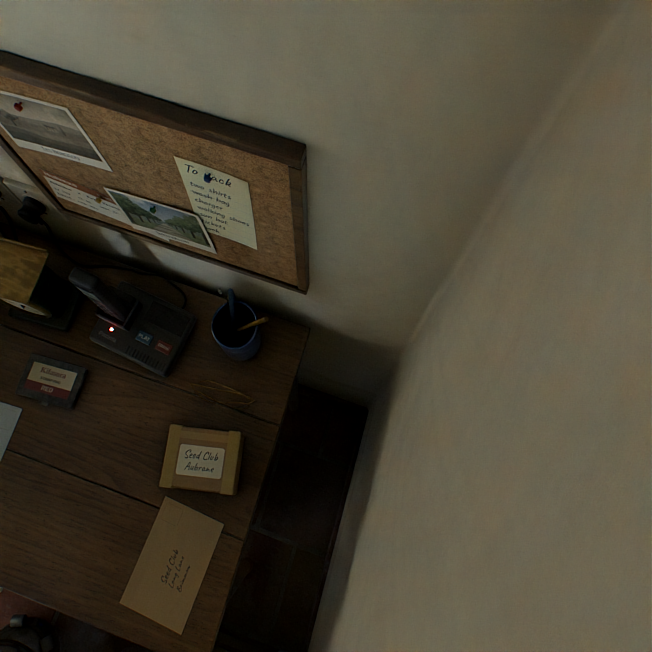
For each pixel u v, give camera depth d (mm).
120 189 657
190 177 563
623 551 144
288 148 463
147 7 382
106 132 538
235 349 812
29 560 788
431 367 571
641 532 139
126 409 866
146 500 820
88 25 422
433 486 401
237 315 888
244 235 654
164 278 943
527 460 230
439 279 620
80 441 848
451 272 590
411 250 579
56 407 865
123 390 877
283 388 884
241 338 905
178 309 901
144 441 850
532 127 362
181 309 902
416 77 357
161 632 760
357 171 479
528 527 210
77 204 758
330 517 1516
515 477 239
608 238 210
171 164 553
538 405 235
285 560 1475
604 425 173
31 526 804
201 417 865
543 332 254
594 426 179
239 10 356
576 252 240
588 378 194
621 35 259
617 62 255
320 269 713
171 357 872
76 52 460
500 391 297
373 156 451
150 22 395
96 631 1407
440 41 325
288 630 1418
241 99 442
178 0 367
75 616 764
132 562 790
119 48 435
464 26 310
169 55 422
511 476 244
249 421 864
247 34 374
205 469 799
